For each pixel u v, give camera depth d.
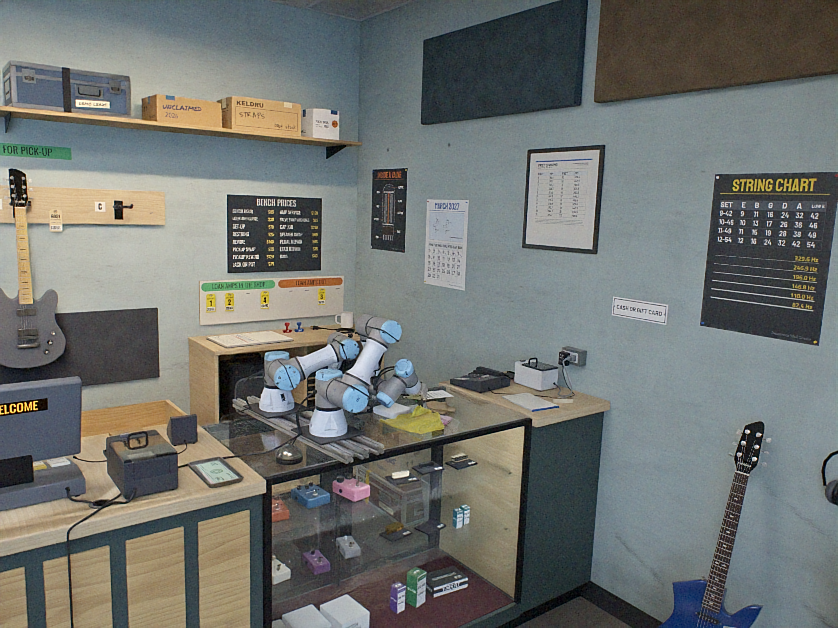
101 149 3.463
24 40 3.197
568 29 2.856
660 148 2.605
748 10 2.246
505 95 3.181
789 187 2.229
